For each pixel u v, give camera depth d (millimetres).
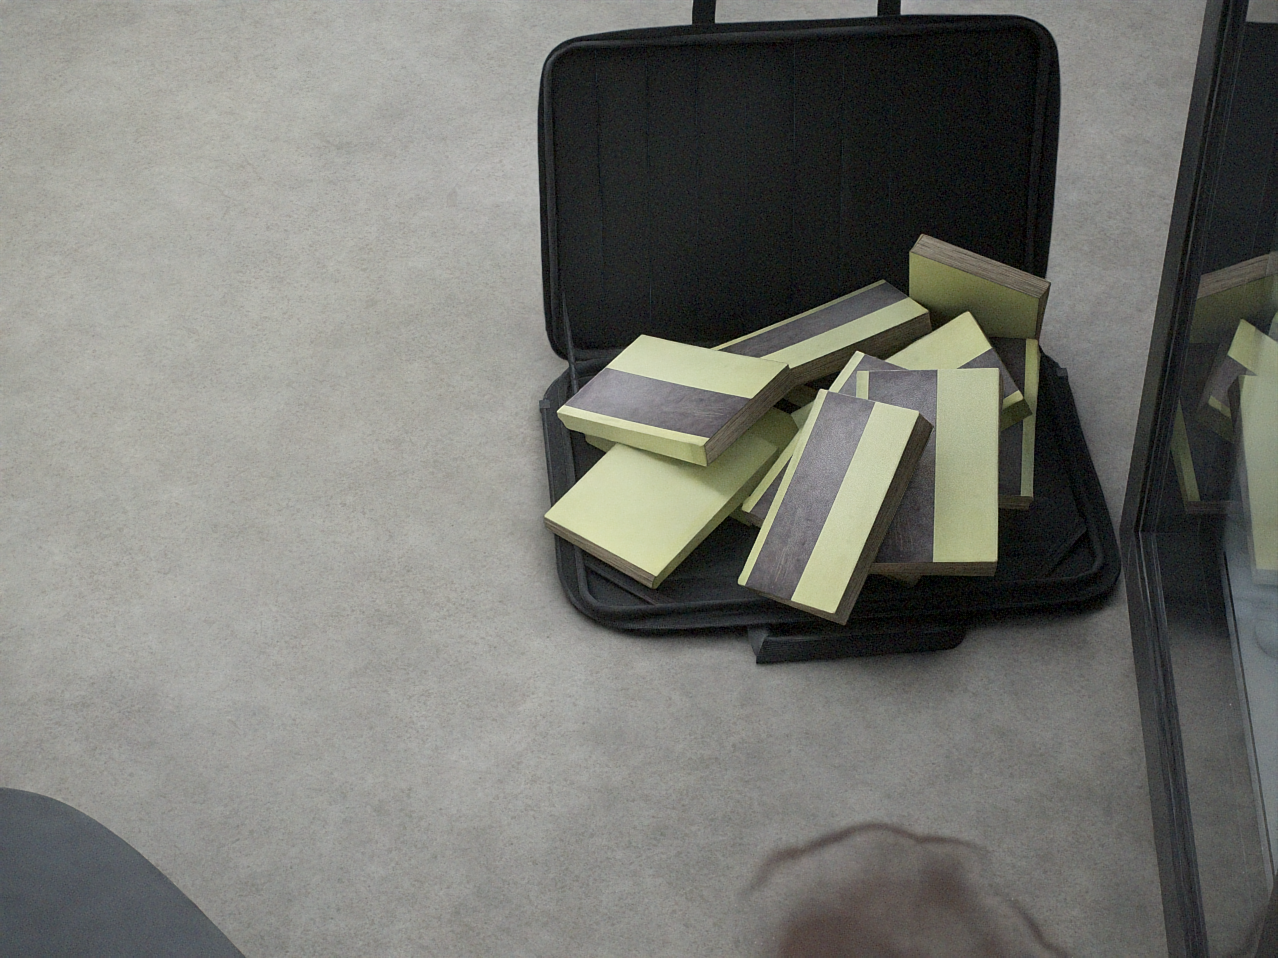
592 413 2222
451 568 2173
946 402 2120
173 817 1993
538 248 2457
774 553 2106
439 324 2383
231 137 2573
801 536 2093
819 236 2311
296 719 2060
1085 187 2522
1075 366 2345
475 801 2004
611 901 1940
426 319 2387
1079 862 1965
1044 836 1982
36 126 2585
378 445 2274
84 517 2213
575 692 2080
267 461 2260
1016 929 1923
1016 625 2130
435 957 1905
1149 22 2710
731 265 2318
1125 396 2318
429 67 2653
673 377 2226
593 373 2321
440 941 1915
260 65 2655
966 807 2001
